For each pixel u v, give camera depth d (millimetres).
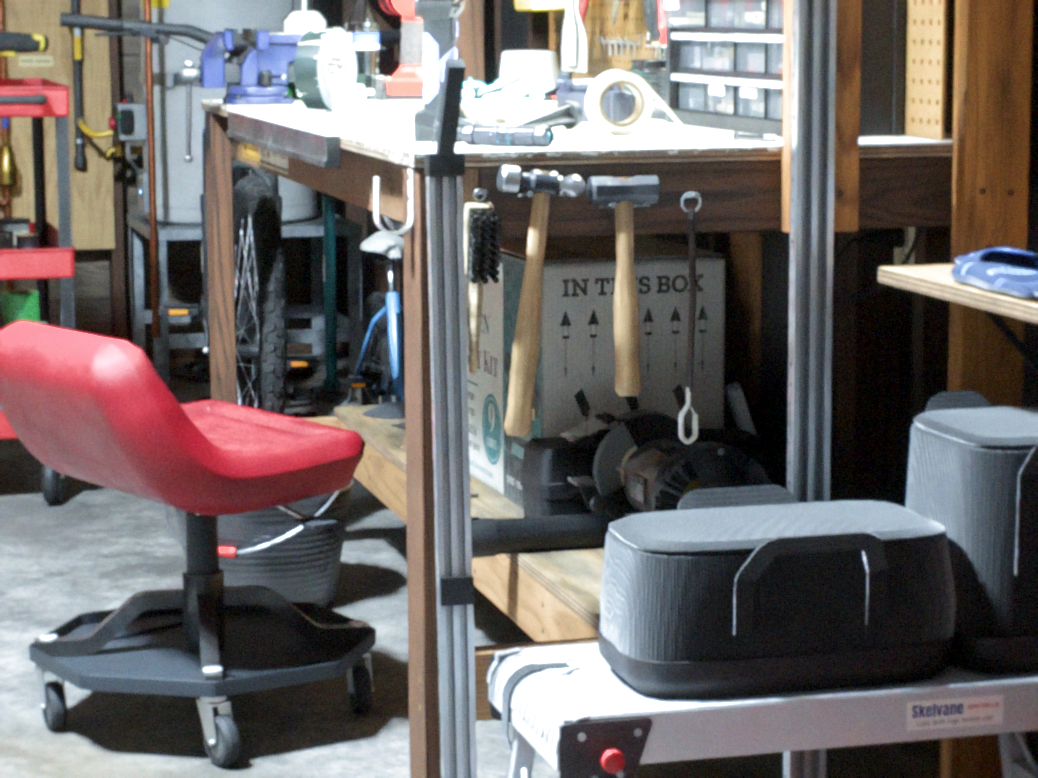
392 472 4439
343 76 4207
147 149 7269
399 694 3960
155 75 7174
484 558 3807
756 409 4508
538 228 3030
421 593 3104
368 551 5004
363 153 3309
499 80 4439
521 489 3930
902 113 3309
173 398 3504
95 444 3552
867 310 3834
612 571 2905
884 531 2875
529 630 3566
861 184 3169
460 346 3002
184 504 3534
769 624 2837
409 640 3185
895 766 3573
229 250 4757
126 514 5383
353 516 5350
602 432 3757
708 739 2821
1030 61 3161
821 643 2858
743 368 4490
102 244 7648
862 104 3296
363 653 3790
